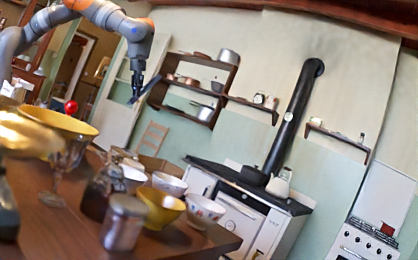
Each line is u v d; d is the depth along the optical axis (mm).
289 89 2378
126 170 869
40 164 768
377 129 1872
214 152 2775
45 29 1163
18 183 582
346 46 2059
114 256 488
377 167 2000
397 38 1746
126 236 495
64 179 745
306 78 2127
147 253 552
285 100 2393
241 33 2989
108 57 6291
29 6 2455
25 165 705
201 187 2094
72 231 505
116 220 486
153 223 665
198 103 3017
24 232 420
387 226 1710
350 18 1800
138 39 1106
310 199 2141
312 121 2158
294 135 2315
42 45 2841
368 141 1916
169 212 645
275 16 2511
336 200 2036
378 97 1874
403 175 1839
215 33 3208
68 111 1446
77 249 455
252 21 2916
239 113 2659
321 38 2210
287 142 2220
